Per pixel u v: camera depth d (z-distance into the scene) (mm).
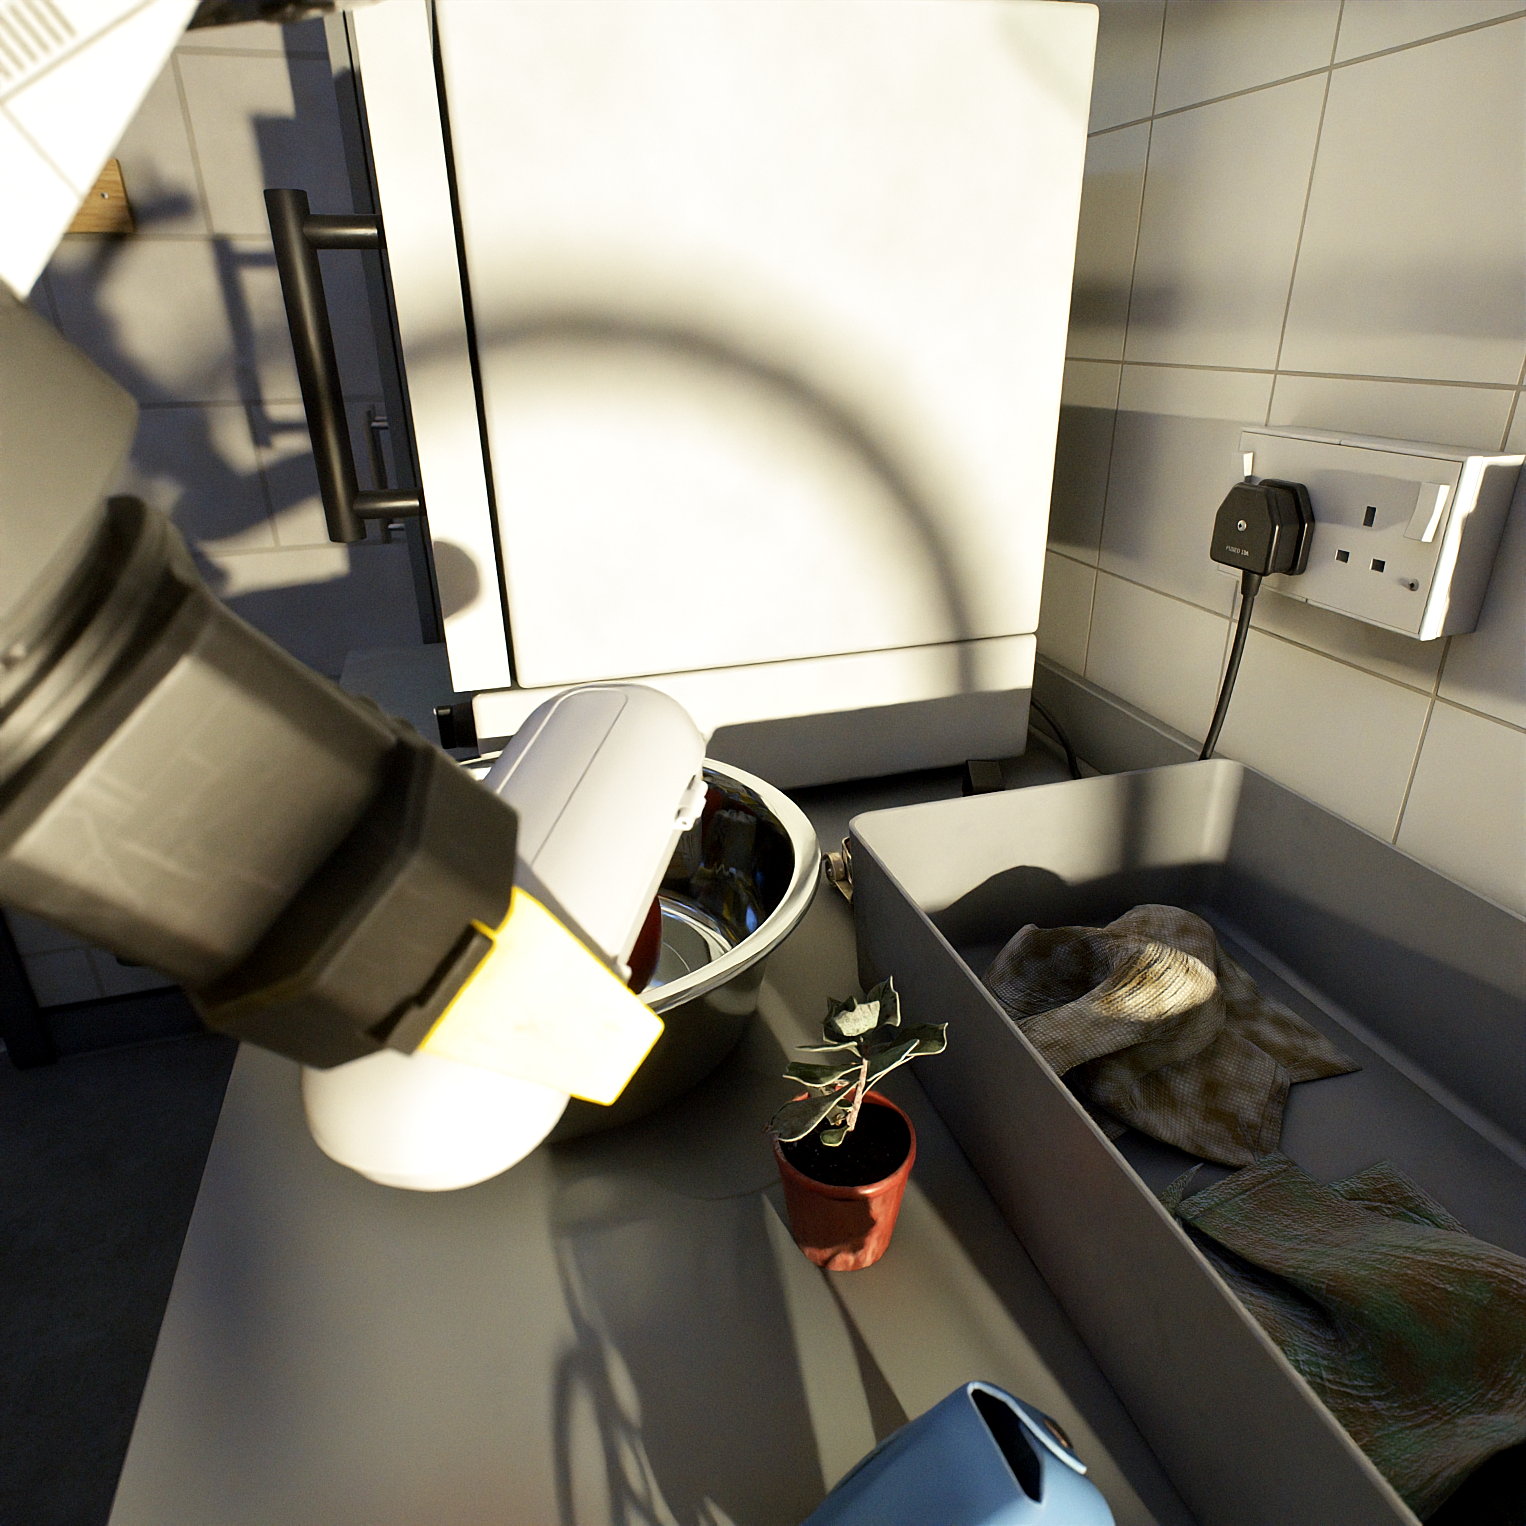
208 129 1386
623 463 609
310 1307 373
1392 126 496
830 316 610
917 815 522
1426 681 518
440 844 157
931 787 770
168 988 1849
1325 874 512
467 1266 388
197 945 150
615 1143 445
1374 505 495
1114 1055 444
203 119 1381
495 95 519
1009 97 590
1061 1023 436
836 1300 372
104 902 140
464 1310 371
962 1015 402
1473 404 475
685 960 568
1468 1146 429
